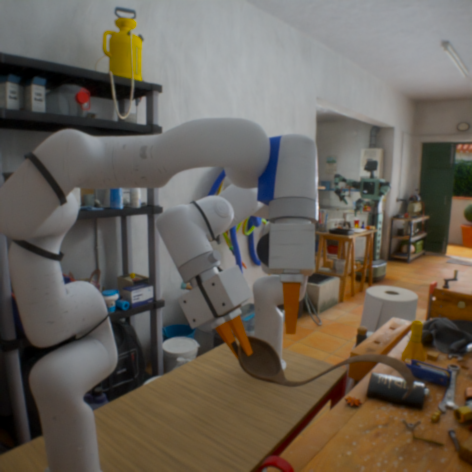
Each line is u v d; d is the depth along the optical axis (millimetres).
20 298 588
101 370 667
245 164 504
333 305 3902
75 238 2146
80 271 2191
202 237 655
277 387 1093
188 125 515
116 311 1960
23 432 1614
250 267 3422
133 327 2164
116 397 2030
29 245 591
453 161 6470
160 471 751
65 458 613
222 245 3109
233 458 797
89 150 507
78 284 685
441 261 6208
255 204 830
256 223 2865
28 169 501
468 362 938
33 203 504
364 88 4847
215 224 687
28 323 589
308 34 3668
